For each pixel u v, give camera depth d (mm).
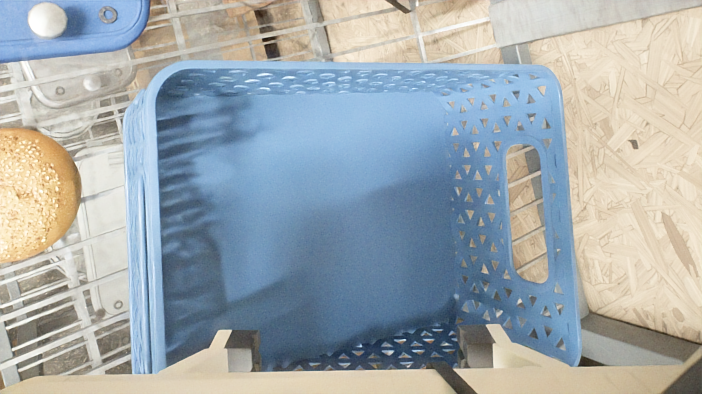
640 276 487
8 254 289
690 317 457
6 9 305
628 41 446
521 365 167
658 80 433
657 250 468
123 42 334
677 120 428
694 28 402
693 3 352
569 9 428
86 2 325
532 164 532
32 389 144
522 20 468
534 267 593
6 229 281
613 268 509
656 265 472
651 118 445
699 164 422
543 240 573
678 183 439
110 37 330
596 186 503
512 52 521
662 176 448
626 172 475
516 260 613
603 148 488
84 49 325
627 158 471
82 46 323
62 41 317
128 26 334
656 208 459
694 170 426
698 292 446
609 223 501
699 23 398
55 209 296
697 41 402
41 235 294
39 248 299
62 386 145
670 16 414
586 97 490
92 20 326
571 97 503
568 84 503
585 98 491
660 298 476
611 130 477
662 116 437
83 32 323
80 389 143
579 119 502
